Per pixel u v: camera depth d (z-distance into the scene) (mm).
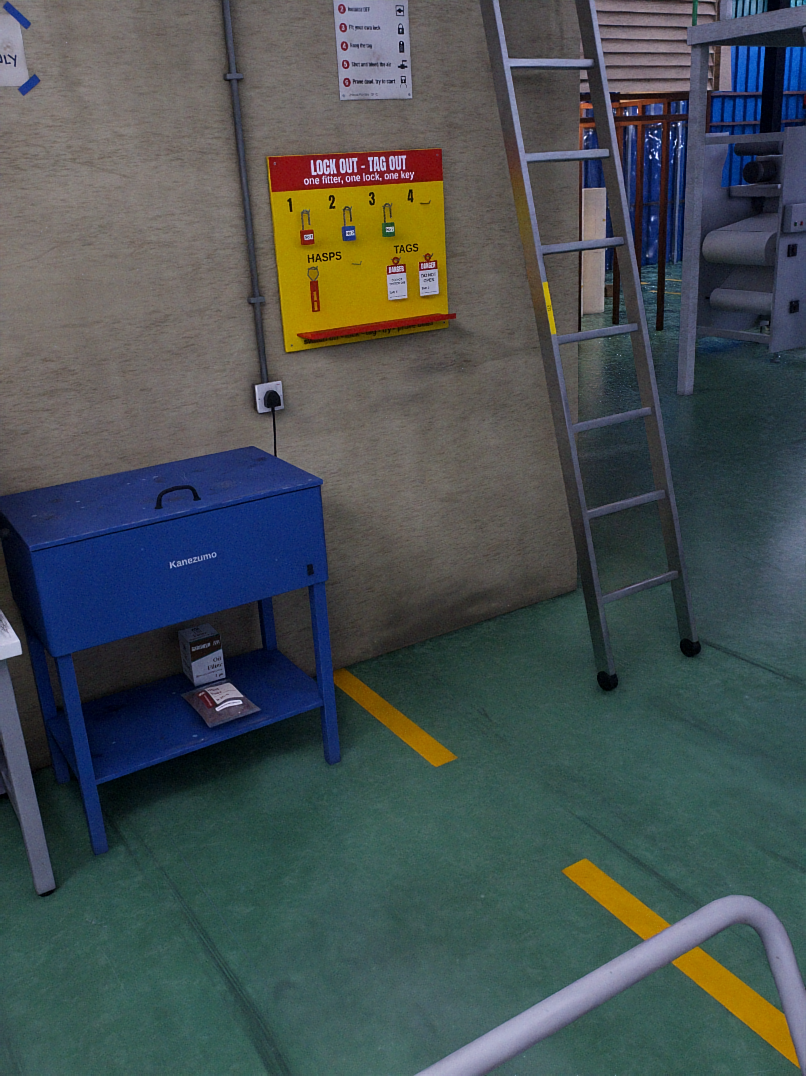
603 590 3955
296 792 2780
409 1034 1985
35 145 2506
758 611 3700
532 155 3028
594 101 3187
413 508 3437
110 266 2682
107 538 2342
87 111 2549
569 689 3235
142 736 2697
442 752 2928
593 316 10693
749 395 6915
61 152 2543
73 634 2360
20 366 2628
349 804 2714
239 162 2777
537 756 2882
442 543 3547
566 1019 893
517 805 2669
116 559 2367
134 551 2386
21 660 2843
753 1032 1944
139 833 2644
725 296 8309
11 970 2206
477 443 3510
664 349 8691
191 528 2449
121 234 2675
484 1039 865
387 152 3011
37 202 2544
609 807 2639
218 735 2680
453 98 3096
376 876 2432
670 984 2067
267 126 2808
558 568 3888
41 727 2929
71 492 2617
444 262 3222
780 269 7664
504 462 3599
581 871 2408
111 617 2400
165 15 2587
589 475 5387
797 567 4064
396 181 3053
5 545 2585
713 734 2940
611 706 3121
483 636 3630
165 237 2740
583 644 3527
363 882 2415
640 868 2407
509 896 2341
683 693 3172
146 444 2869
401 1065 1917
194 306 2835
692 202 6560
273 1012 2055
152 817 2708
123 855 2562
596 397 7111
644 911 2270
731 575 4025
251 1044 1983
